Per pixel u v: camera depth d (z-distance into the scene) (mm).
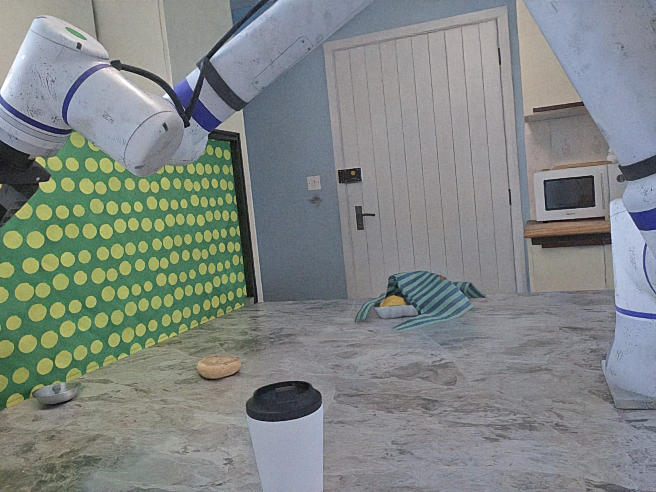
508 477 675
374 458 758
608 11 631
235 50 842
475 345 1250
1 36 1731
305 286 3749
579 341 1202
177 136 788
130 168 756
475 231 3337
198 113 862
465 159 3312
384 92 3433
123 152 741
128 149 736
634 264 822
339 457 771
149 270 1581
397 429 844
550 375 1011
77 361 1317
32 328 1207
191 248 1779
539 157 3164
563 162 3125
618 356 886
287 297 3803
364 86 3471
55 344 1261
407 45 3356
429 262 3450
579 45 658
